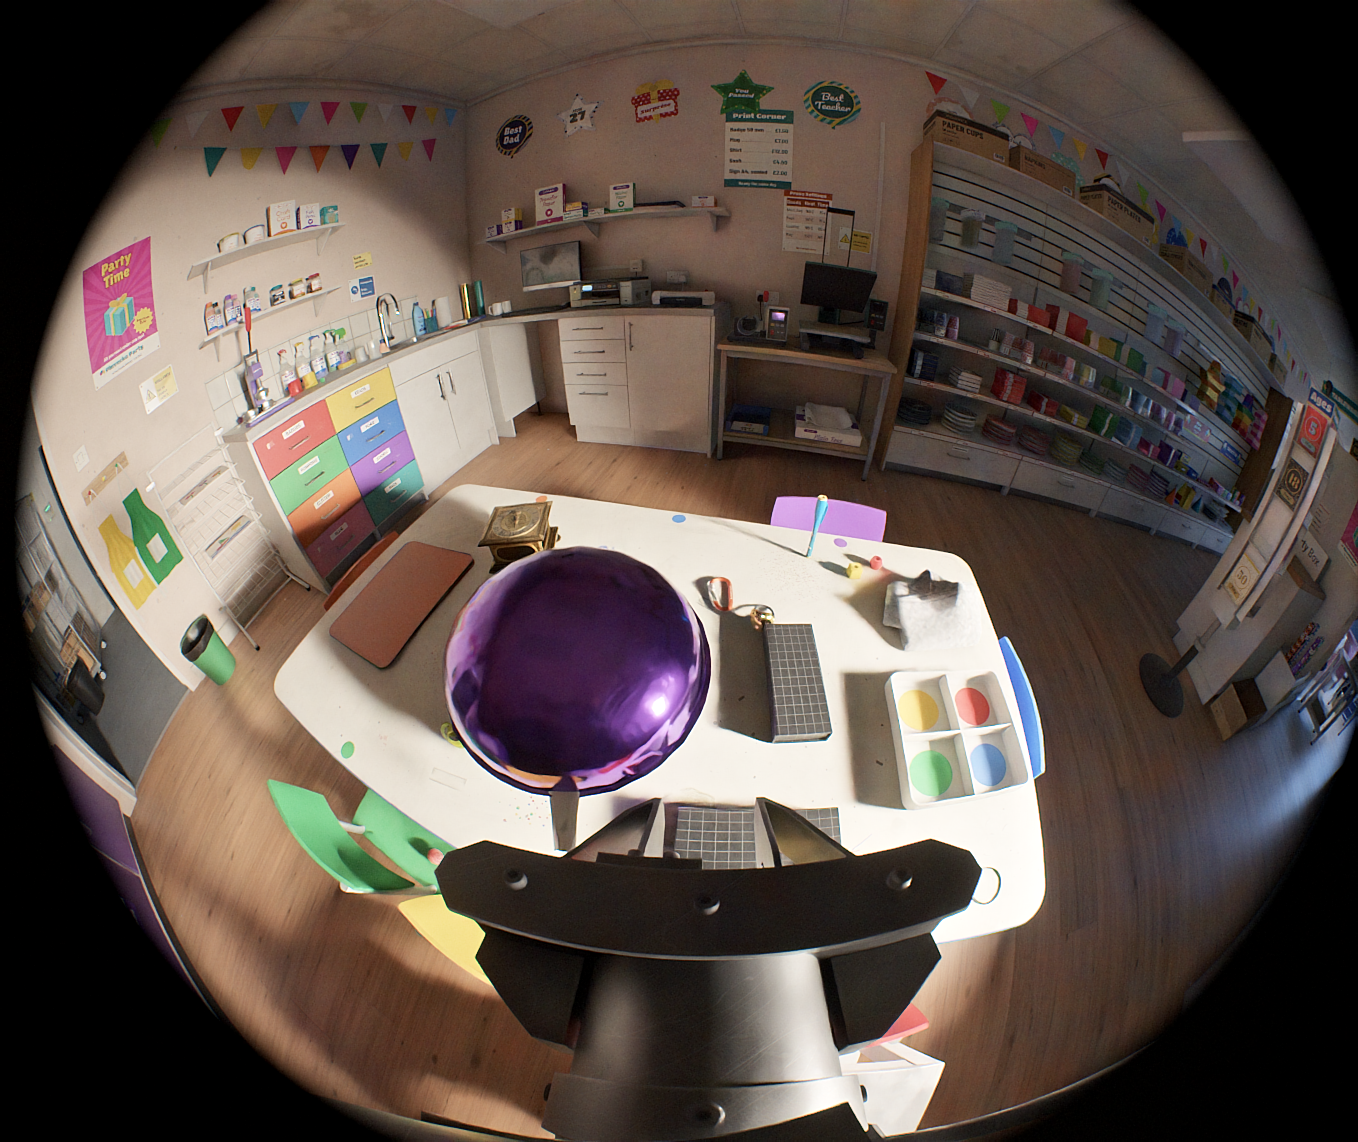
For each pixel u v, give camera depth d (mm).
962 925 228
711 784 423
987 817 338
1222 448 1319
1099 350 1456
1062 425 1802
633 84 1372
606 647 366
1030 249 1458
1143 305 1232
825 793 407
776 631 584
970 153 1075
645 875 57
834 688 534
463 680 341
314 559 1241
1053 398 1986
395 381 1573
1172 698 772
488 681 332
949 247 1682
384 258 1574
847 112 1295
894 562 759
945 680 503
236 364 859
